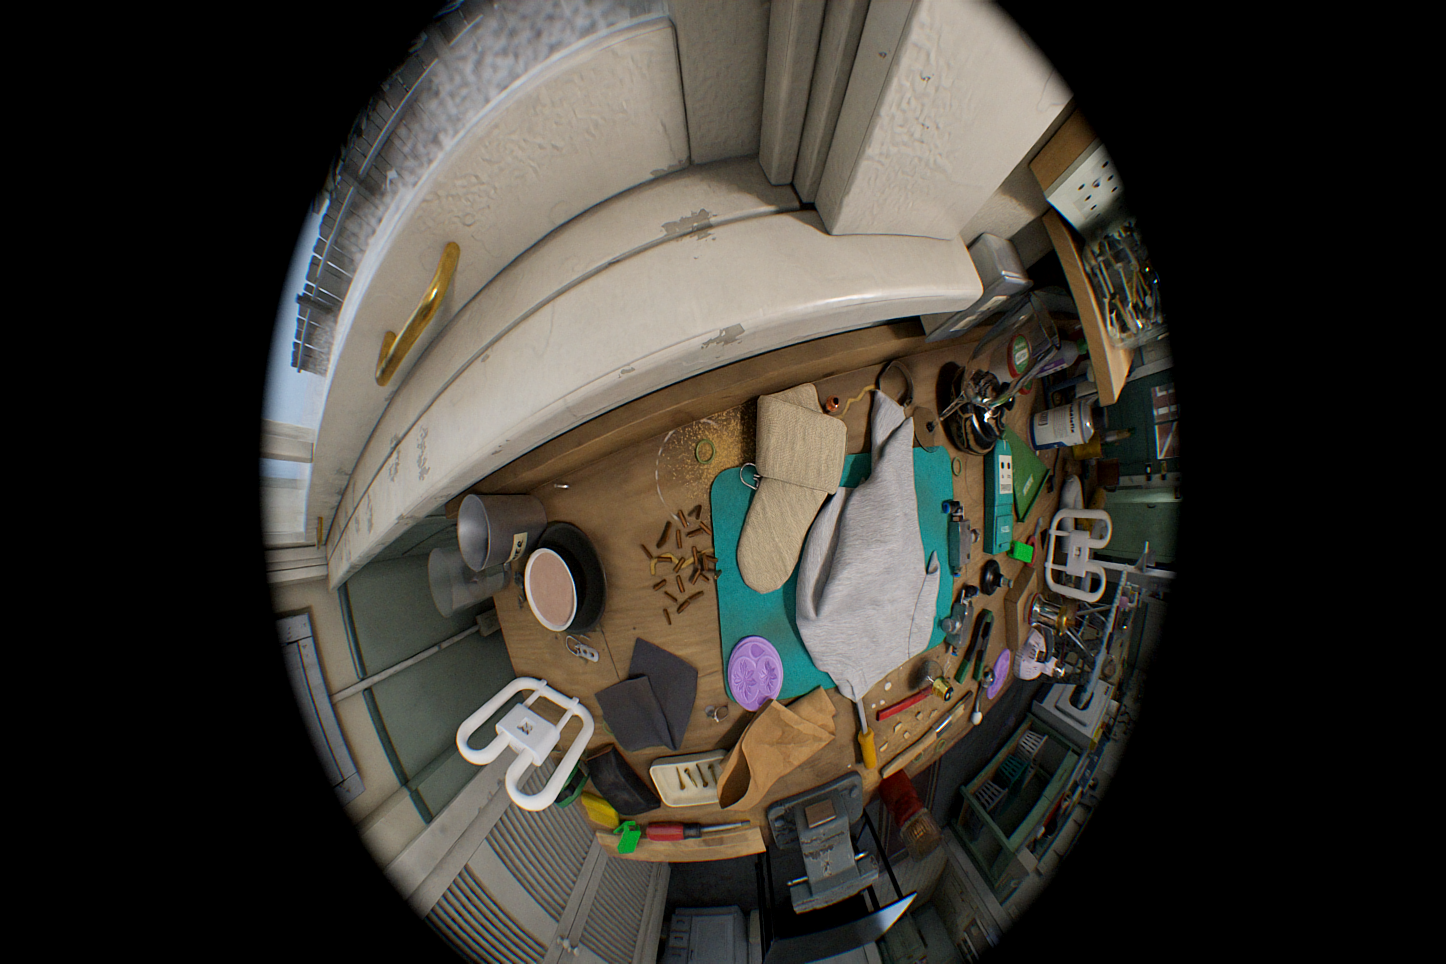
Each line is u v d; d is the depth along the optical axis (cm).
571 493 31.7
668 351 9.7
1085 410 15.3
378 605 27.6
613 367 9.6
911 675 29.4
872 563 25.1
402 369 9.2
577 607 25.6
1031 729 91.4
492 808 34.7
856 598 26.2
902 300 9.8
